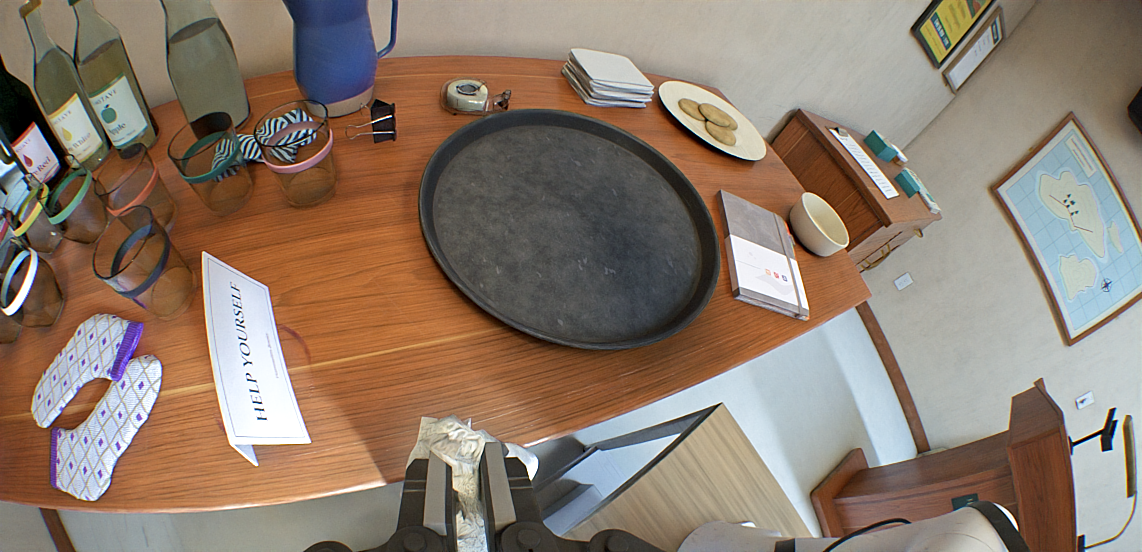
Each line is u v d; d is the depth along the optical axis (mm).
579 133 477
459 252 328
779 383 1470
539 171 413
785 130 1000
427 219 316
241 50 330
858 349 1792
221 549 563
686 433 506
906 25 642
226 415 144
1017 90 722
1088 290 559
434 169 352
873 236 852
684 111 614
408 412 251
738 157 604
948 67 839
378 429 237
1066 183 607
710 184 521
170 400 175
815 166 938
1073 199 586
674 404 1271
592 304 343
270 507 702
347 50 301
